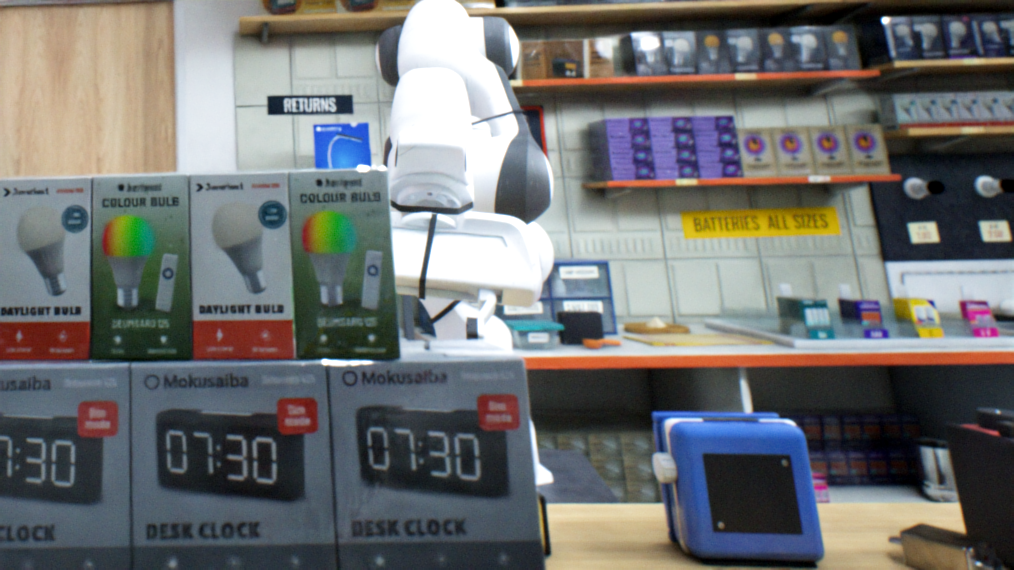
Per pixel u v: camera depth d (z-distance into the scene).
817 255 2.614
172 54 2.953
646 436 2.206
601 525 0.870
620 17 2.714
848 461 2.298
